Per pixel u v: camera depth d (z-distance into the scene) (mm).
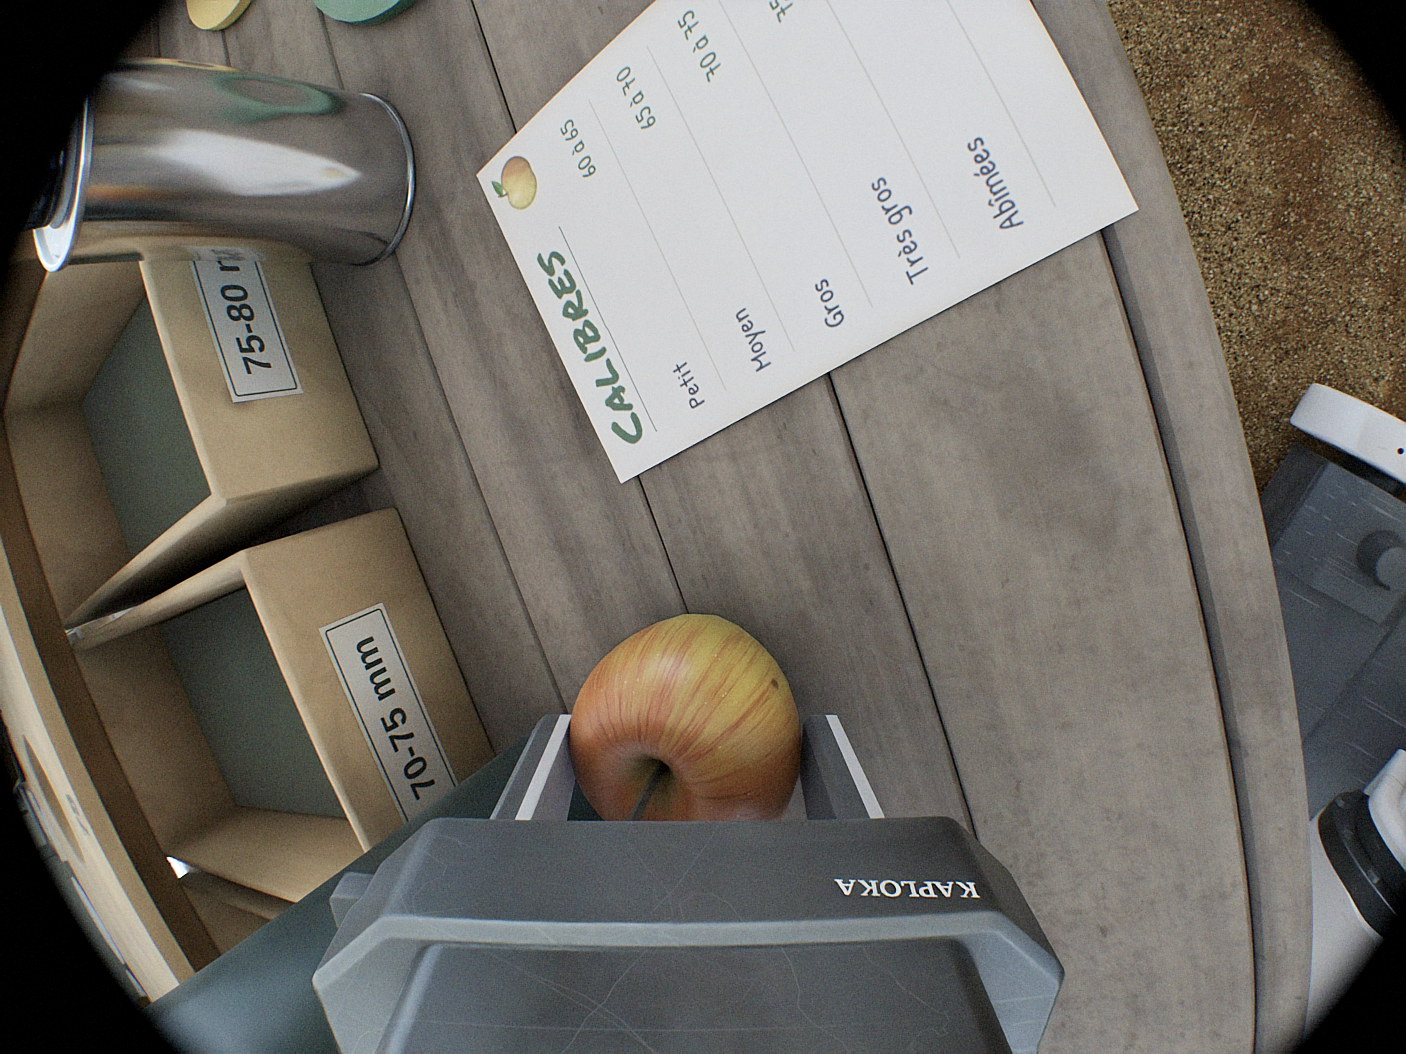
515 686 250
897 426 161
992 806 175
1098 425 141
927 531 164
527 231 194
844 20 141
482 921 89
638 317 184
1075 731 160
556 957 87
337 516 275
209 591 258
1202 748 147
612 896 96
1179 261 126
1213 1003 159
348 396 247
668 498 197
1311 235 649
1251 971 152
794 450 175
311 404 233
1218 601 138
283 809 369
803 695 193
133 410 335
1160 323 131
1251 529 132
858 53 142
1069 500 148
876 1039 77
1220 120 660
